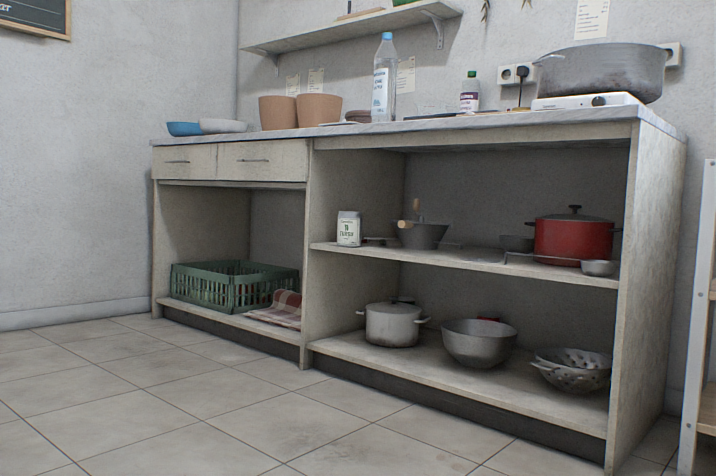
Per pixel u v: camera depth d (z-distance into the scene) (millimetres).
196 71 2857
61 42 2346
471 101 1984
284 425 1462
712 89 1584
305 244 1902
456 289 2159
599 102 1351
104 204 2544
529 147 1870
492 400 1458
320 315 1975
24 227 2294
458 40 2126
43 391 1626
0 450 1255
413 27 2263
